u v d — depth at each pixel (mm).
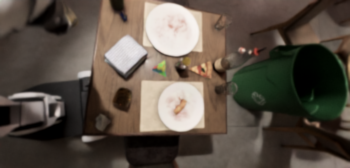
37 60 1322
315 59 1336
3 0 174
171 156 1069
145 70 817
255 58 1987
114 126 737
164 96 808
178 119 820
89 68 1426
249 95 1520
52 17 260
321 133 1319
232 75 1851
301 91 1512
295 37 1603
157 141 1054
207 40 952
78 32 1445
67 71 1372
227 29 1931
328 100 1287
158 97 815
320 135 1313
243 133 1776
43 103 790
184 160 1544
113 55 724
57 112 1000
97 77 747
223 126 896
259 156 1791
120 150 1397
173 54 855
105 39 784
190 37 913
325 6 1472
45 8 247
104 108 736
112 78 766
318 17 2467
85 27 1468
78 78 1265
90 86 733
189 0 1837
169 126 787
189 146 1579
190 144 1585
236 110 1795
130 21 834
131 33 826
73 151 1298
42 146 1245
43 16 249
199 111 850
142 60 812
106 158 1357
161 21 876
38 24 253
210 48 949
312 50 1280
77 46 1425
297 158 1939
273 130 1730
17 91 1252
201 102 857
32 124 711
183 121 826
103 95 743
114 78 768
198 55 919
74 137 1314
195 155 1583
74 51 1412
